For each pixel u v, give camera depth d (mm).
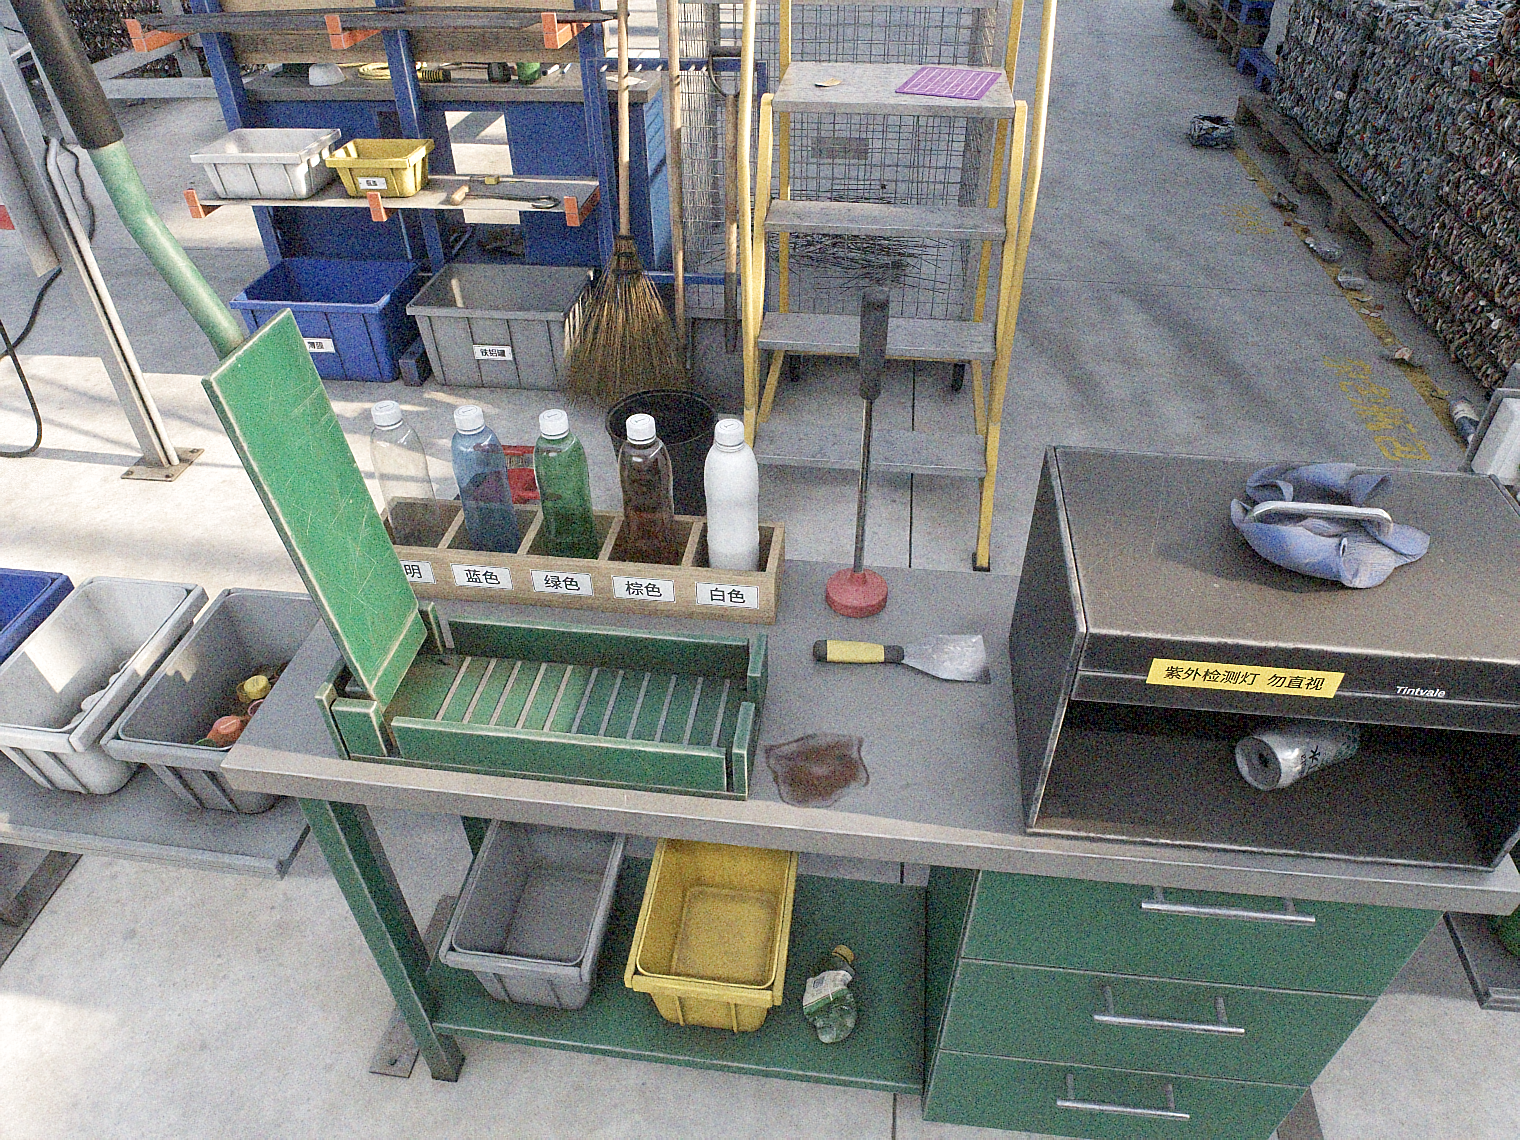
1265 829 954
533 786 1023
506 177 3287
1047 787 998
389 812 2047
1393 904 939
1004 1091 1358
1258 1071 1243
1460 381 3402
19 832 1240
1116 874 962
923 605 1232
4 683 1274
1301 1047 1195
